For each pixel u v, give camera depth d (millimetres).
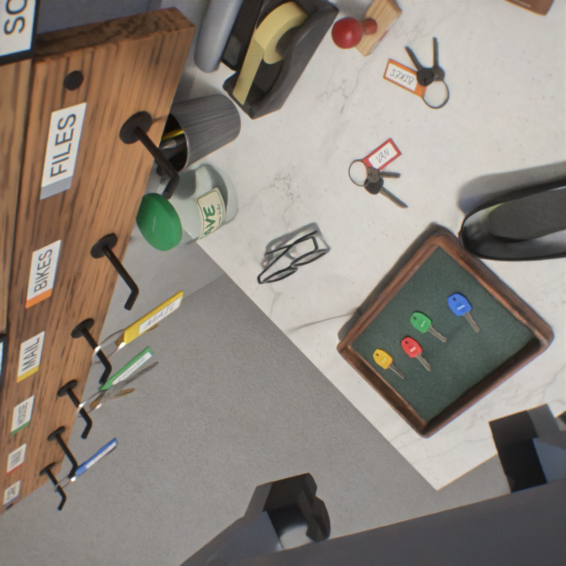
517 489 139
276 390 1517
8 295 312
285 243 869
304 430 1480
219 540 144
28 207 277
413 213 715
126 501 1234
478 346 725
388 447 1539
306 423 1493
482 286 687
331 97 717
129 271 1210
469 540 97
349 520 1386
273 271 909
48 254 318
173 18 265
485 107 608
